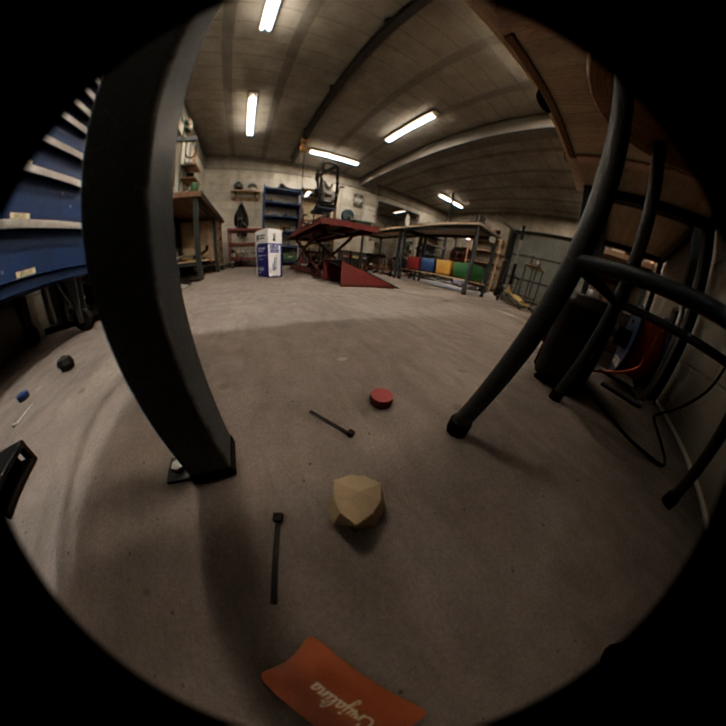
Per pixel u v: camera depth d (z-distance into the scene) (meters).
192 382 0.103
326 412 0.236
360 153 2.969
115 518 0.071
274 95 1.231
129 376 0.073
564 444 0.199
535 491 0.145
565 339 0.298
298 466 0.167
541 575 0.074
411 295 1.288
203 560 0.079
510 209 4.055
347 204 4.534
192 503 0.113
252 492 0.136
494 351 0.499
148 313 0.068
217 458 0.129
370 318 0.636
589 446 0.189
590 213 0.075
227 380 0.266
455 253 5.981
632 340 0.285
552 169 1.700
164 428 0.096
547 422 0.242
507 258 4.850
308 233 2.137
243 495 0.132
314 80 1.057
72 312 0.451
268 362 0.326
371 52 0.610
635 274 0.056
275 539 0.107
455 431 0.213
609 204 0.061
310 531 0.118
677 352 0.205
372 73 0.954
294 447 0.185
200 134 1.644
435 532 0.122
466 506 0.141
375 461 0.182
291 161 3.103
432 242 6.514
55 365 0.180
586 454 0.177
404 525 0.128
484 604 0.068
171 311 0.082
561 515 0.115
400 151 2.728
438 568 0.097
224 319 0.511
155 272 0.064
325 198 1.853
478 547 0.107
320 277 1.707
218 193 2.994
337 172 1.695
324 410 0.239
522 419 0.249
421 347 0.458
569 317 0.283
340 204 4.433
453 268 2.261
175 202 1.158
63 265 0.191
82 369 0.203
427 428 0.227
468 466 0.179
